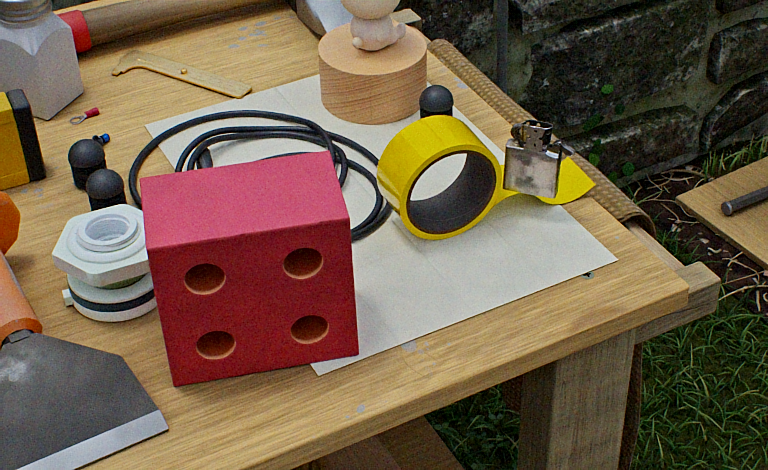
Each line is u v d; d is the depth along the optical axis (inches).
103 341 29.49
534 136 31.46
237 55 39.66
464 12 55.72
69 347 28.19
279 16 41.59
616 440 34.48
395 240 32.23
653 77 63.76
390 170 31.22
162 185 27.45
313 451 27.24
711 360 57.76
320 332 28.51
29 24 35.42
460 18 55.81
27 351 27.99
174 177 27.67
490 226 32.62
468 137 31.08
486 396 56.26
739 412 54.21
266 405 27.81
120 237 29.36
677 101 66.94
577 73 61.08
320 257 27.22
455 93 37.73
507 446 52.79
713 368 57.37
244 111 36.72
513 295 30.50
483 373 28.64
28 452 26.40
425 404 28.24
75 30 38.93
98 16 39.30
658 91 64.55
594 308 30.14
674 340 58.01
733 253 63.65
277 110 37.08
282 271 26.89
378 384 28.26
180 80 38.54
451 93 35.70
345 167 34.17
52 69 36.36
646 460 52.28
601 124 65.21
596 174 36.88
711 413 55.27
